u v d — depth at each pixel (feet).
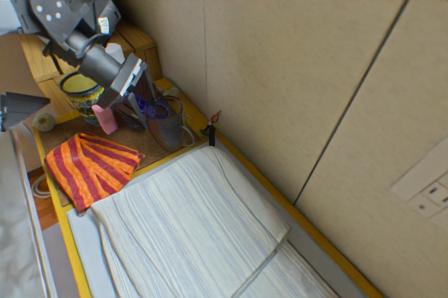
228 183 1.509
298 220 1.526
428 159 0.774
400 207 0.965
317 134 1.160
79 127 2.056
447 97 0.682
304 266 1.319
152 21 2.237
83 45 1.267
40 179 5.037
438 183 0.780
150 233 1.342
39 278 1.351
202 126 2.073
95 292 1.269
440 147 0.731
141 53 2.378
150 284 1.231
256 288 1.249
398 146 0.861
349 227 1.270
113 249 1.341
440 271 0.947
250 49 1.283
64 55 1.260
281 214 1.544
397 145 0.862
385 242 1.112
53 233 3.503
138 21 2.559
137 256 1.301
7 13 0.946
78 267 1.358
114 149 1.808
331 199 1.287
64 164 1.633
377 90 0.833
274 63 1.183
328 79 0.974
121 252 1.322
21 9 0.983
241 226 1.388
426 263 0.983
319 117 1.102
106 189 1.593
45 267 1.453
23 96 1.566
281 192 1.692
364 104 0.895
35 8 0.997
